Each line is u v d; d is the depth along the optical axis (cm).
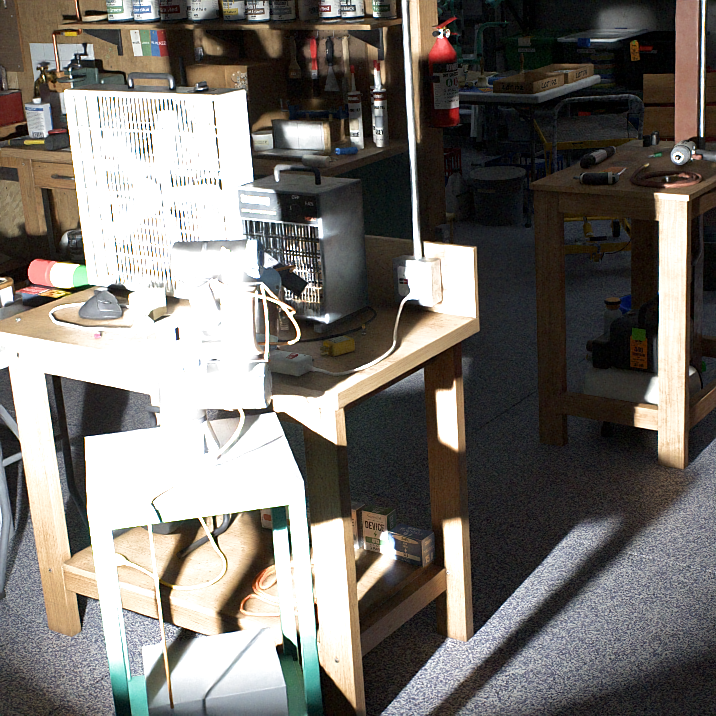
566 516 421.9
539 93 737.1
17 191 680.2
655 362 464.3
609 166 466.2
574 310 618.6
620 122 698.2
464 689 335.6
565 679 336.9
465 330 326.0
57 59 631.1
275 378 297.5
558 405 468.8
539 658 346.6
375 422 505.6
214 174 348.0
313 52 545.2
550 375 467.0
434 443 342.5
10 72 657.8
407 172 535.6
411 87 317.5
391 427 500.0
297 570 267.9
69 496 460.2
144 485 265.5
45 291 403.6
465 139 1039.7
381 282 342.0
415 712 327.7
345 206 323.9
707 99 777.9
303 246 352.9
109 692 344.6
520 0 993.1
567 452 468.2
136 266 362.5
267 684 283.6
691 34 465.0
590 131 679.8
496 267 694.8
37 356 344.8
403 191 535.1
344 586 307.2
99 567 259.7
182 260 266.2
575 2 969.4
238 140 337.2
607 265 685.1
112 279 372.4
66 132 580.7
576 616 365.0
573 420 495.1
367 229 518.7
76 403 545.4
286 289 329.4
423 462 468.0
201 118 333.9
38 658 362.4
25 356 347.2
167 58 598.7
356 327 328.1
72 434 513.8
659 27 940.0
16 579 405.8
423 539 347.2
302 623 271.6
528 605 372.1
